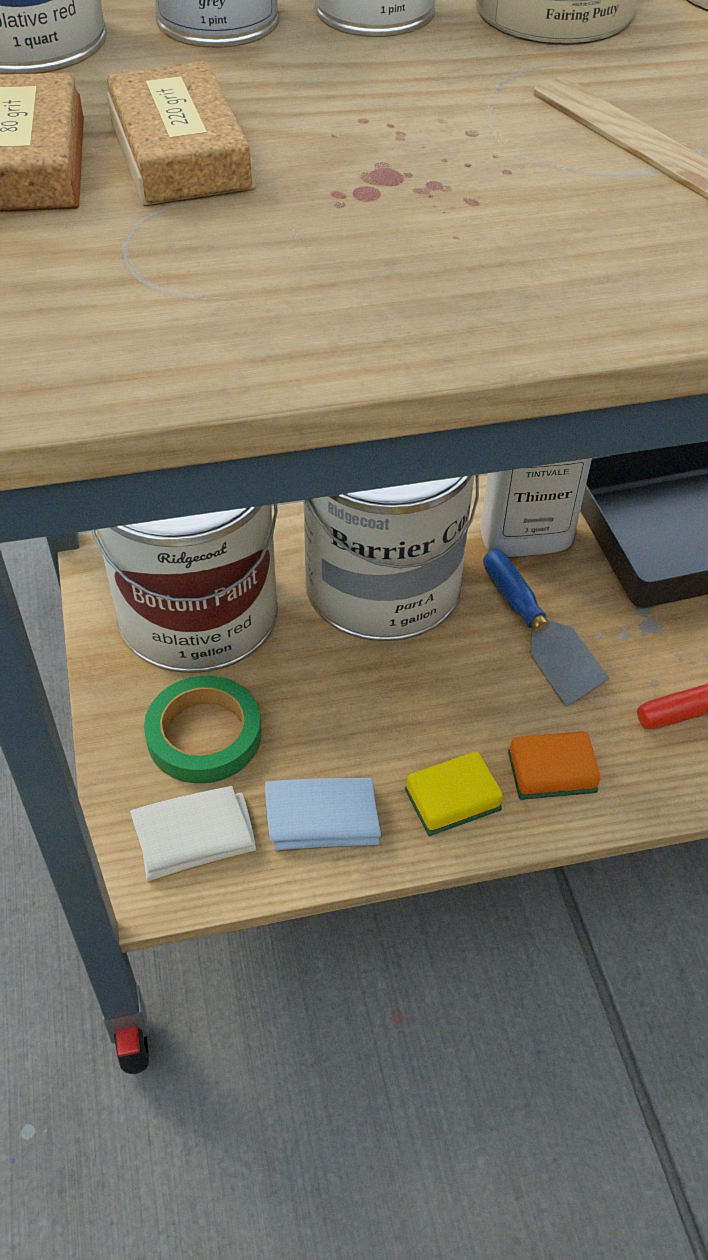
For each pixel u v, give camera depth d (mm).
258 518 1089
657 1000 1232
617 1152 1137
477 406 616
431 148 755
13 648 685
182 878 1047
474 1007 1224
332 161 743
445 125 773
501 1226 1094
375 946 1264
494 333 634
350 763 1126
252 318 640
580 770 1091
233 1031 1204
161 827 1050
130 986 1056
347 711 1164
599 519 1284
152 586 1098
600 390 626
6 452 573
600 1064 1189
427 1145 1138
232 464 620
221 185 710
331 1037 1202
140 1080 1173
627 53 839
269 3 838
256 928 1276
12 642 681
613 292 659
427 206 712
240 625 1164
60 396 596
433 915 1288
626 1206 1107
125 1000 1072
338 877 1049
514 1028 1211
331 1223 1094
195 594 1103
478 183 729
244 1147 1134
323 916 1286
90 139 755
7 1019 1210
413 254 680
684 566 1291
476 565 1291
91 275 662
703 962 1259
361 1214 1099
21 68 804
